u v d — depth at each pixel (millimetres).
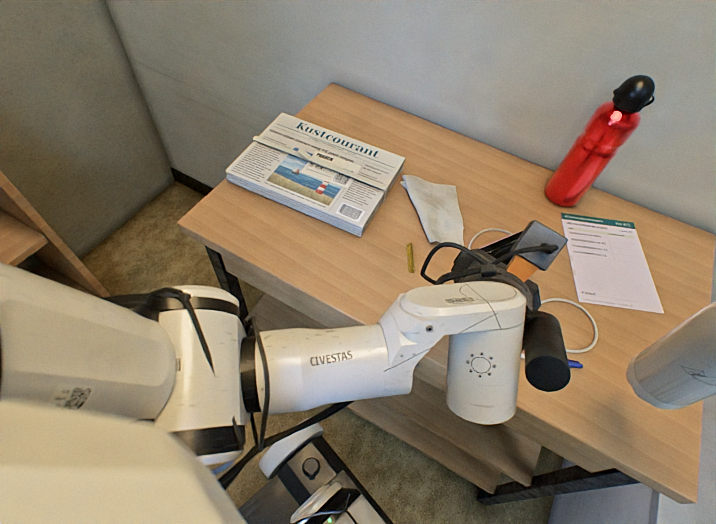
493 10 727
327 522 587
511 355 348
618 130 671
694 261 774
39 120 1206
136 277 1535
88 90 1291
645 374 461
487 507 1197
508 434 965
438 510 1184
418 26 812
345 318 674
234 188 794
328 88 995
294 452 1120
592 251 769
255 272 723
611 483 682
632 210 838
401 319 340
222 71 1180
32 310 180
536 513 1198
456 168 870
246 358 327
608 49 686
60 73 1198
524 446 953
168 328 293
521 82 792
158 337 270
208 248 817
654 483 562
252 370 324
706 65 641
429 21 795
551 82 765
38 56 1130
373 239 749
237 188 794
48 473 53
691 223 827
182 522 59
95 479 56
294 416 1301
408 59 872
